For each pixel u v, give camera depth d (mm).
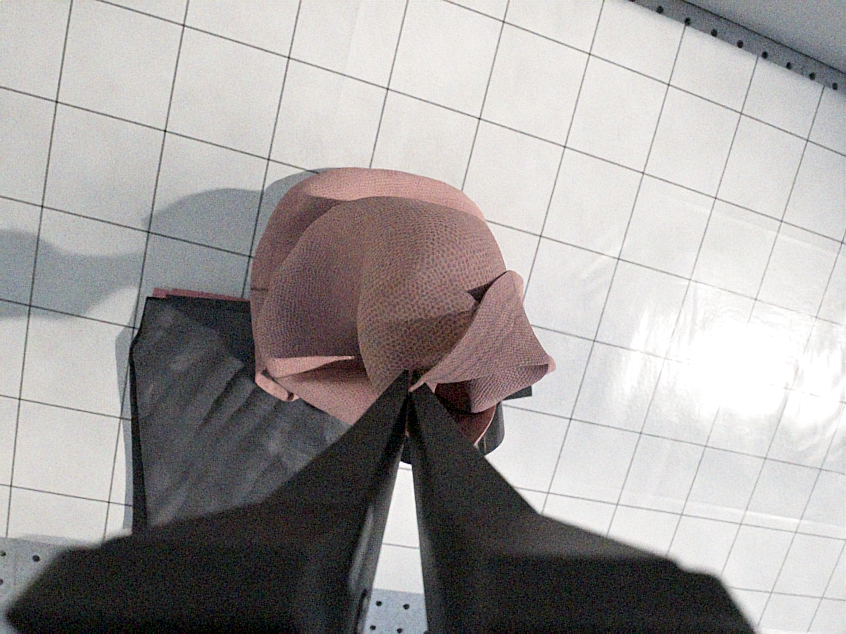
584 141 260
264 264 233
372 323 123
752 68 267
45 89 217
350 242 164
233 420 246
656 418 299
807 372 310
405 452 199
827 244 295
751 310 295
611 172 265
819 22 243
